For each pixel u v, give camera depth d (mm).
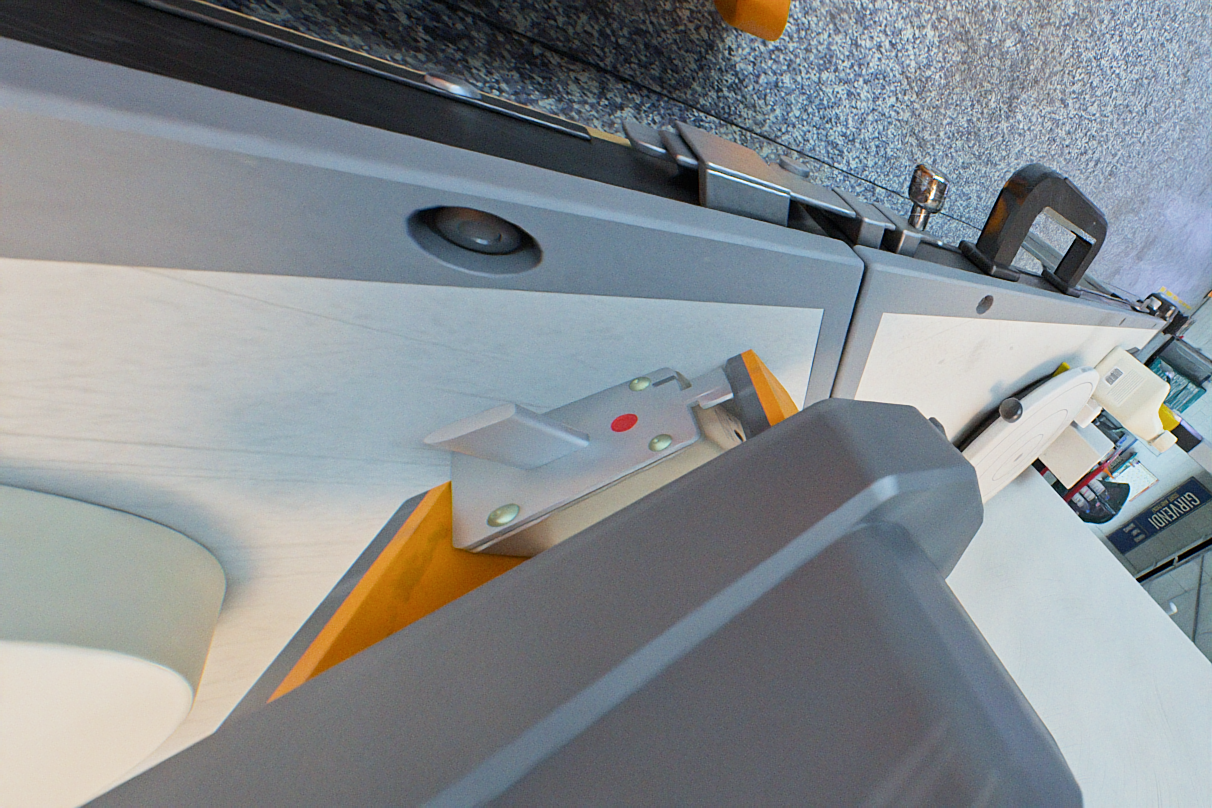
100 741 51
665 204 73
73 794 54
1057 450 656
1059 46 757
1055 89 831
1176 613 5575
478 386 68
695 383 87
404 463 69
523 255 63
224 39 52
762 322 98
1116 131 1099
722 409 106
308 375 54
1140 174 1398
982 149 815
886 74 583
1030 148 911
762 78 488
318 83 54
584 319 71
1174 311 621
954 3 575
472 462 71
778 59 485
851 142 621
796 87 519
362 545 74
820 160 610
